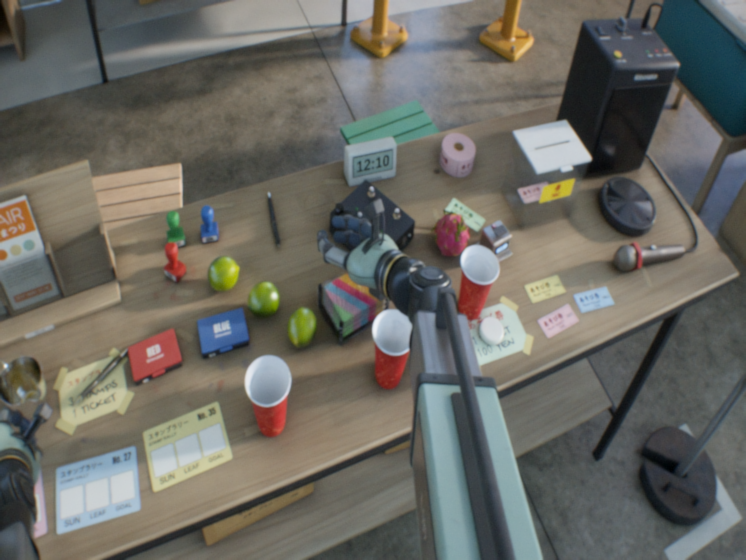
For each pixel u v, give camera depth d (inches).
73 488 39.57
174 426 42.72
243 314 47.58
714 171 95.07
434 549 18.70
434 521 19.23
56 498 39.07
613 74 52.47
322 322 48.56
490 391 24.57
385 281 35.77
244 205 54.85
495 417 23.23
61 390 43.47
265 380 42.34
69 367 44.60
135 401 43.57
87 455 40.99
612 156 58.61
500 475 20.65
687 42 95.05
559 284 52.38
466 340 28.22
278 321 48.32
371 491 62.40
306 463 42.06
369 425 43.99
